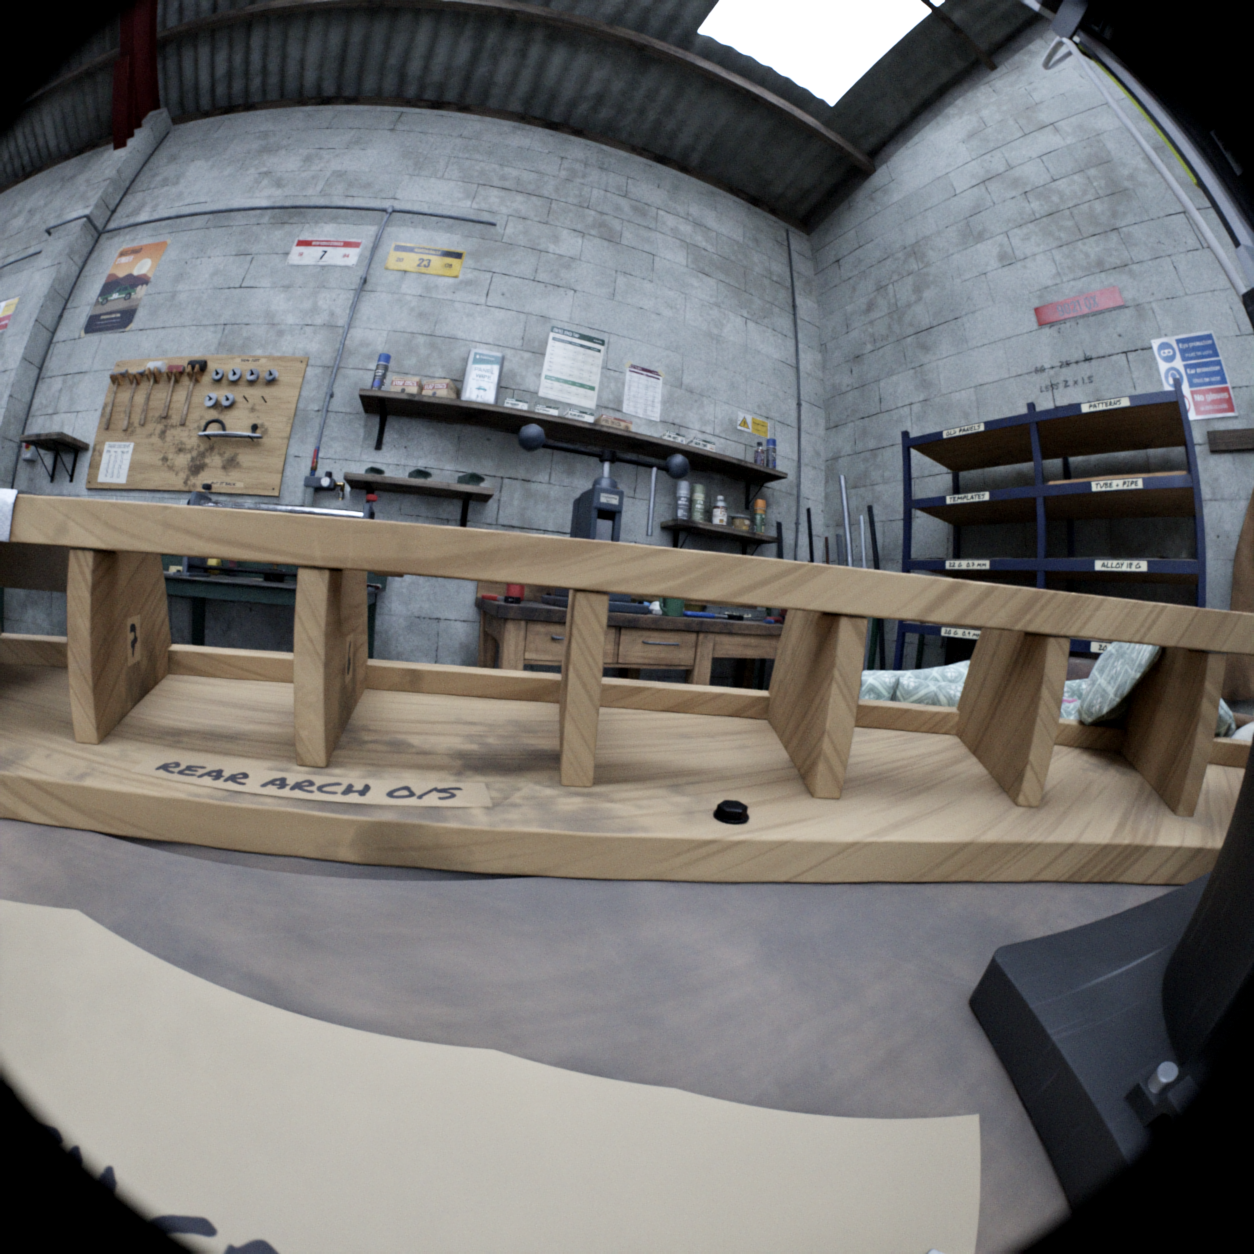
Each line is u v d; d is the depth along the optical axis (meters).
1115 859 0.087
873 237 2.285
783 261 2.767
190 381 1.519
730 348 2.604
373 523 0.150
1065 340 1.263
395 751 0.180
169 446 1.520
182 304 1.447
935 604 0.155
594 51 1.567
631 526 2.415
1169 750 0.108
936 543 2.104
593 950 0.101
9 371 0.821
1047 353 1.375
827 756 0.167
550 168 2.116
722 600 0.168
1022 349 1.504
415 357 1.972
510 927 0.107
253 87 1.161
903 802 0.158
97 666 0.107
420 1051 0.058
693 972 0.093
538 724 0.252
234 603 1.729
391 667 0.282
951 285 1.822
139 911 0.061
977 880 0.116
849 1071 0.055
